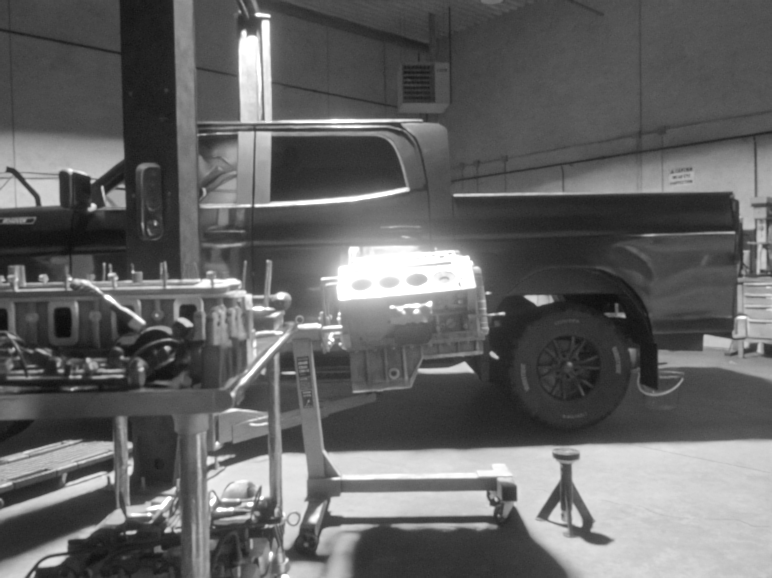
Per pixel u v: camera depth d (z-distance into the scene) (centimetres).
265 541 173.4
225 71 948.8
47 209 408.1
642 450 379.2
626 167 914.4
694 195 425.4
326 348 277.5
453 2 1019.8
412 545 254.4
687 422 444.6
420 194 418.2
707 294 422.9
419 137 429.5
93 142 832.4
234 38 957.6
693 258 420.4
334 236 410.4
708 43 825.7
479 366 420.5
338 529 271.6
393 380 271.7
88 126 828.4
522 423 450.6
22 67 780.0
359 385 272.4
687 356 764.7
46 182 797.7
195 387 92.4
